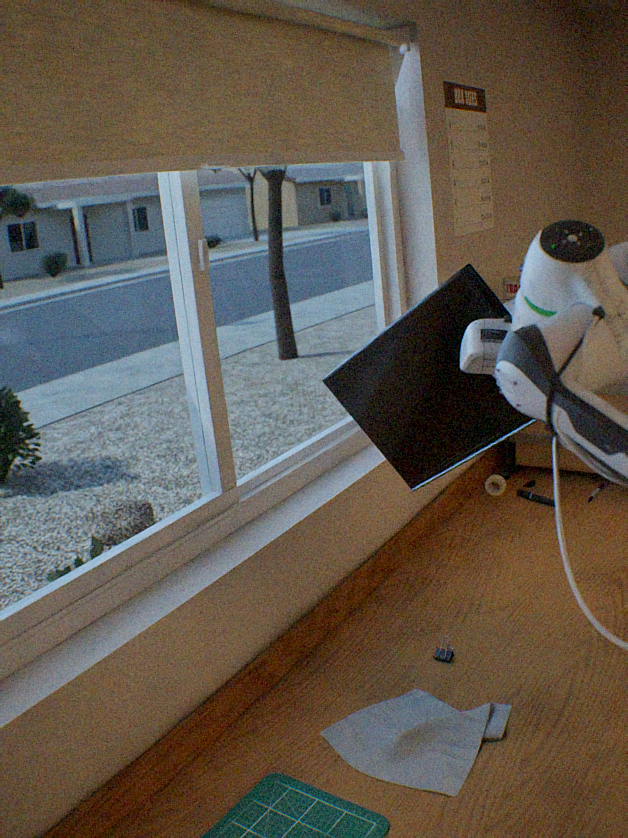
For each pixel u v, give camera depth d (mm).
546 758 1069
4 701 929
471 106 1996
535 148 2494
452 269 1943
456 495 1978
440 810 996
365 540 1640
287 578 1397
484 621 1460
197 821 1014
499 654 1347
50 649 1049
